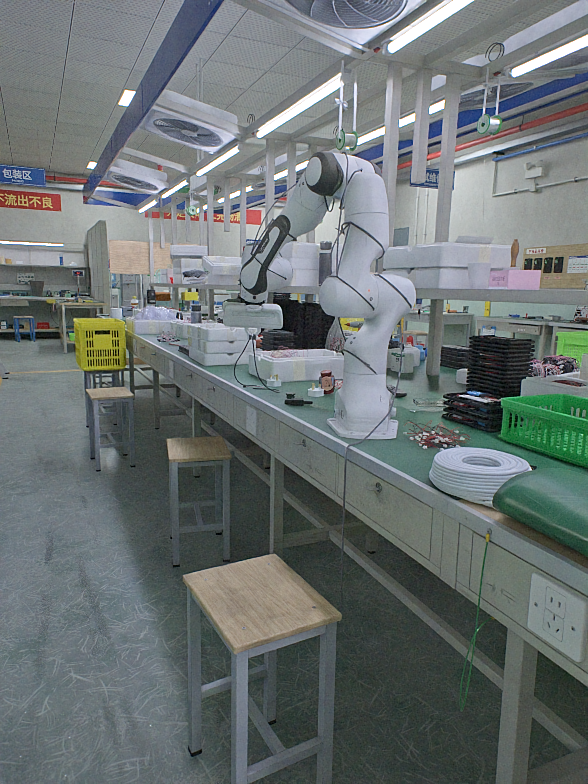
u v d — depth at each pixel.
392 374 2.372
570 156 6.700
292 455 1.584
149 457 3.679
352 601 2.042
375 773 1.336
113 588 2.106
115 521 2.690
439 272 1.858
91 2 4.371
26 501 2.922
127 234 11.846
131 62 5.503
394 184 2.133
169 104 2.891
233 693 1.095
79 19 4.654
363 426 1.373
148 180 4.717
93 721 1.478
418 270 1.958
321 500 2.990
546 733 1.469
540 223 7.128
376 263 10.540
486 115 2.167
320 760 1.230
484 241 1.911
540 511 0.820
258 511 2.831
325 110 6.845
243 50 5.161
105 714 1.502
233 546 2.450
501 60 2.102
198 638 1.324
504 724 1.116
